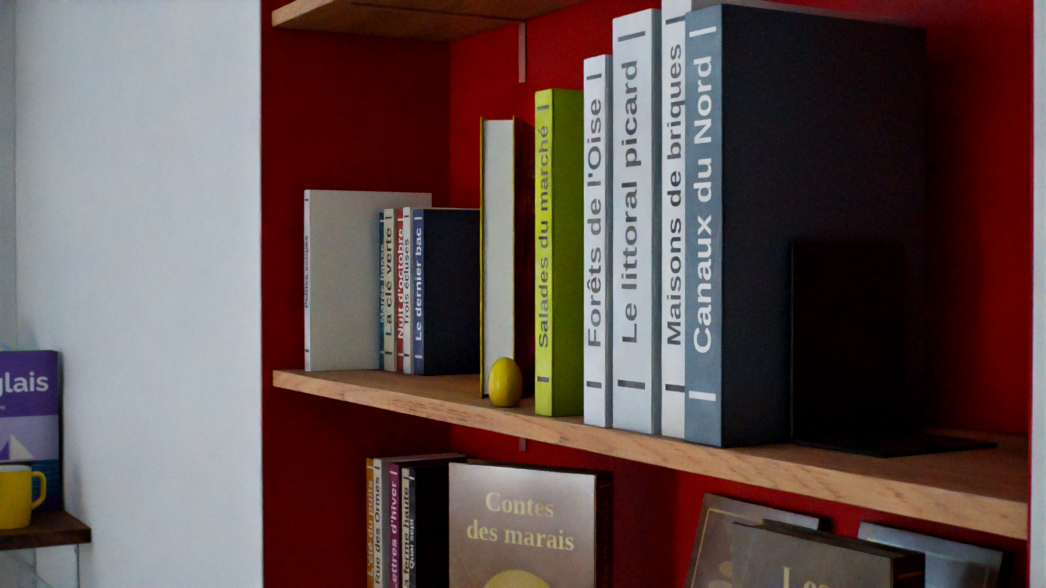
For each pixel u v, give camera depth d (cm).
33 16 265.8
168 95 187.2
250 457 160.1
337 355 156.4
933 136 101.8
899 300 95.2
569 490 126.3
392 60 164.0
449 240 149.7
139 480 202.0
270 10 156.4
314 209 154.7
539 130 108.3
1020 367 95.2
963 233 99.4
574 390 108.1
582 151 108.1
